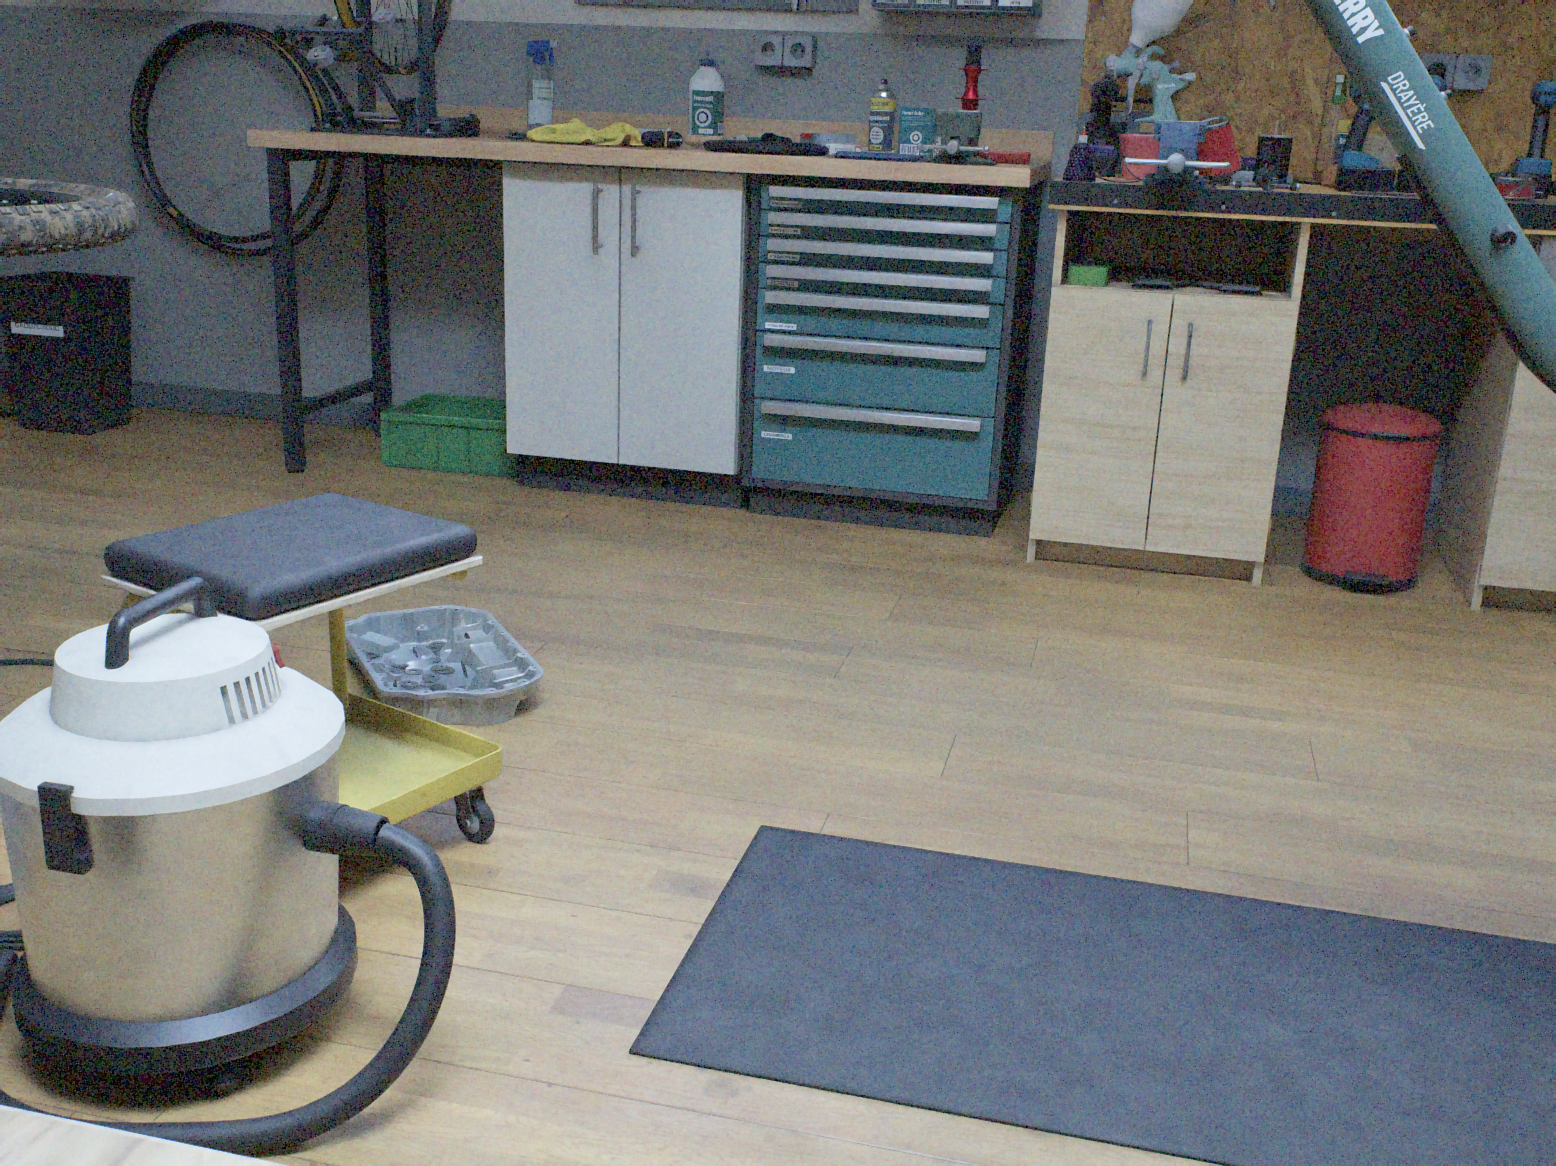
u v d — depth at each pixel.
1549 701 2.764
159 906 1.459
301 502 2.066
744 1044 1.661
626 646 2.851
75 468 3.962
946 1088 1.601
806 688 2.683
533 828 2.136
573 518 3.688
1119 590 3.303
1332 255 3.774
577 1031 1.681
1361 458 3.298
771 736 2.476
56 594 3.009
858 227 3.461
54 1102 1.534
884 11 3.830
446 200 4.294
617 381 3.742
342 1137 1.498
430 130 3.715
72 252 4.630
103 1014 1.498
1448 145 1.329
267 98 4.339
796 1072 1.617
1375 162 3.208
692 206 3.575
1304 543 3.726
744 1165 1.481
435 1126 1.519
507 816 2.169
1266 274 3.675
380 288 4.320
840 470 3.666
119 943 1.468
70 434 4.328
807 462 3.681
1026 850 2.130
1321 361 3.849
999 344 3.491
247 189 4.432
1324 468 3.381
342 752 2.120
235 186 4.439
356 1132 1.506
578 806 2.207
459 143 3.611
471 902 1.937
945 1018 1.723
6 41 4.487
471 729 2.456
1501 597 3.286
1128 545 3.391
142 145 4.368
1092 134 3.553
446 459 4.070
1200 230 3.683
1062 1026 1.717
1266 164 3.346
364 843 1.528
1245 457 3.277
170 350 4.642
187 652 1.502
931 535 3.666
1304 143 3.718
